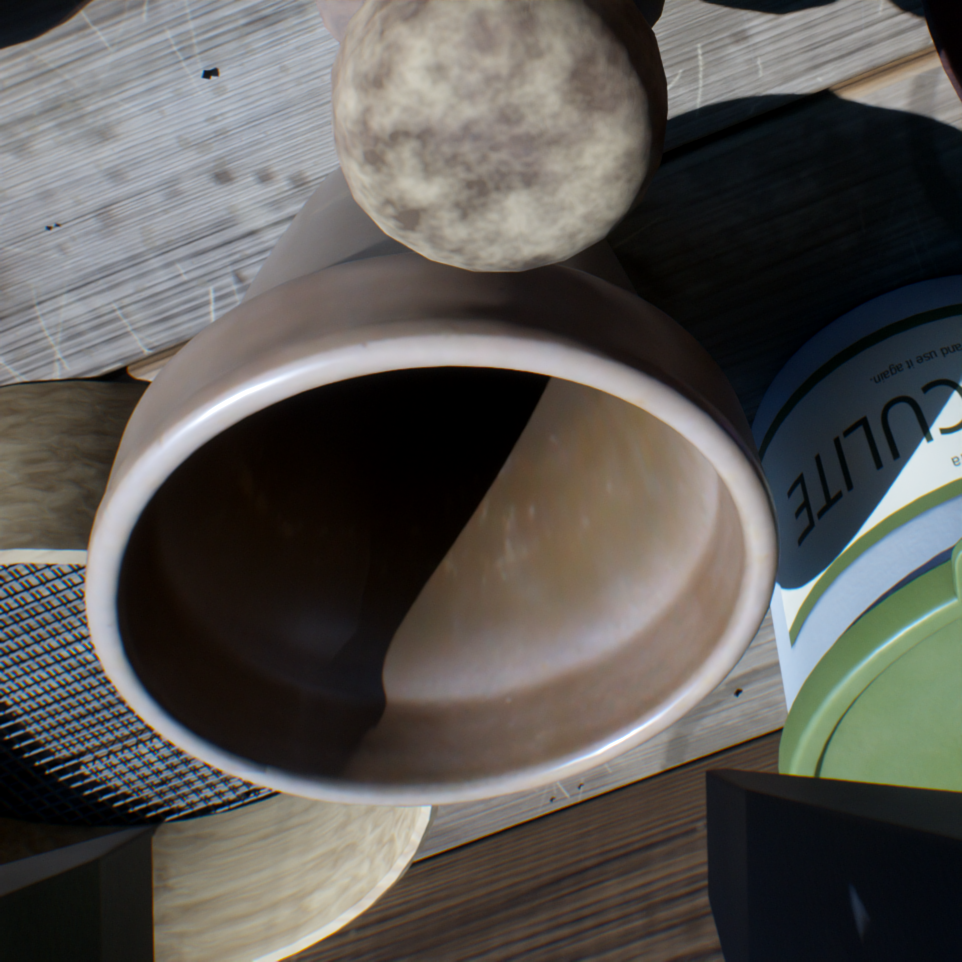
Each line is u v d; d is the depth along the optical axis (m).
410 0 0.153
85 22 0.269
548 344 0.200
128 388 0.312
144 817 0.389
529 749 0.255
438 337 0.196
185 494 0.236
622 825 0.409
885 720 0.268
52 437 0.295
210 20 0.273
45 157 0.283
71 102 0.277
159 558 0.232
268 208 0.297
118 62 0.274
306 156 0.292
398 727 0.258
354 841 0.363
